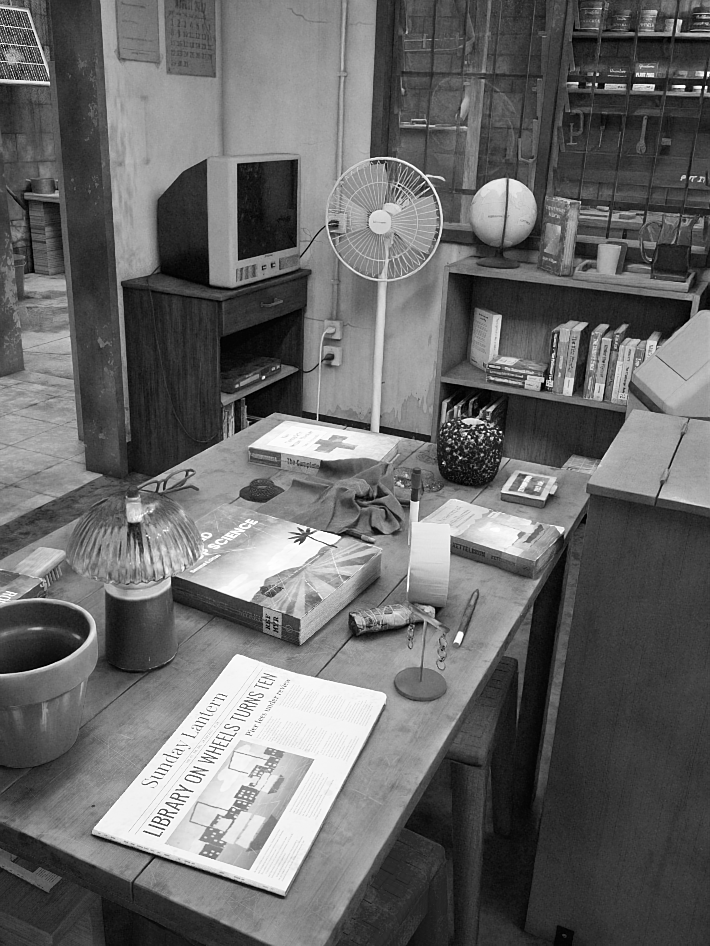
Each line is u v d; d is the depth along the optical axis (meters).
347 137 3.388
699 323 2.573
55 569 1.231
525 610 1.232
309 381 3.808
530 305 3.293
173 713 0.977
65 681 0.850
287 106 3.450
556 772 1.472
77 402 3.728
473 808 1.453
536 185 3.176
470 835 1.470
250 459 1.655
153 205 3.301
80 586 1.220
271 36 3.386
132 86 3.077
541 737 1.836
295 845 0.803
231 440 1.765
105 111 2.969
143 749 0.922
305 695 1.006
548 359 3.330
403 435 3.699
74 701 0.884
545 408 3.396
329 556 1.244
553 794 1.489
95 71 2.895
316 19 3.292
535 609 1.732
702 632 1.287
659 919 1.480
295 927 0.731
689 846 1.411
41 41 6.854
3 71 6.135
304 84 3.392
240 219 3.079
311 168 3.490
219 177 2.997
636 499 1.256
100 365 3.288
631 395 2.698
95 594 1.202
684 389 2.388
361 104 3.324
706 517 1.231
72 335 3.621
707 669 1.302
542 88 3.092
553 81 3.042
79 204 3.092
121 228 3.167
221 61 3.504
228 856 0.789
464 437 1.566
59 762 0.899
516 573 1.306
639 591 1.307
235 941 0.731
